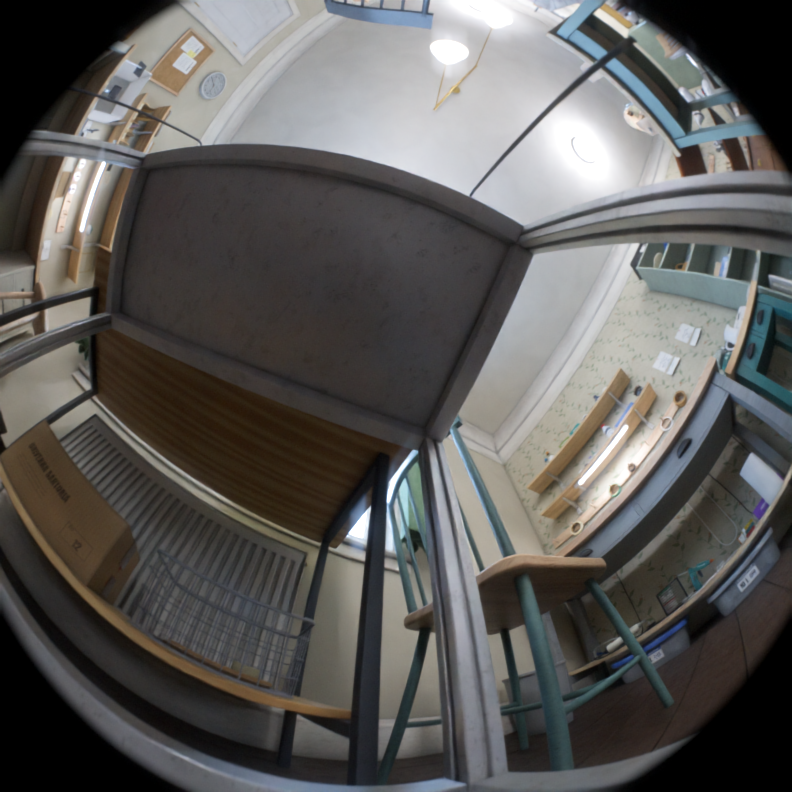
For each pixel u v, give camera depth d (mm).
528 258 366
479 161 1637
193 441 609
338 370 491
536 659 183
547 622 768
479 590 356
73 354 622
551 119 1293
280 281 419
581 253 1937
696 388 588
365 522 1230
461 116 1416
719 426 495
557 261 1998
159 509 527
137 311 417
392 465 623
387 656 578
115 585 186
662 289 1240
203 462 640
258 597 519
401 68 1124
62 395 473
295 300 435
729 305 615
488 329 420
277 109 1302
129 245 341
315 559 814
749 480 285
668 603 449
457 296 434
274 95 1196
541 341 2335
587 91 932
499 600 386
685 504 724
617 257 1857
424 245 398
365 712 131
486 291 428
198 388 540
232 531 642
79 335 282
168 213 329
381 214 375
